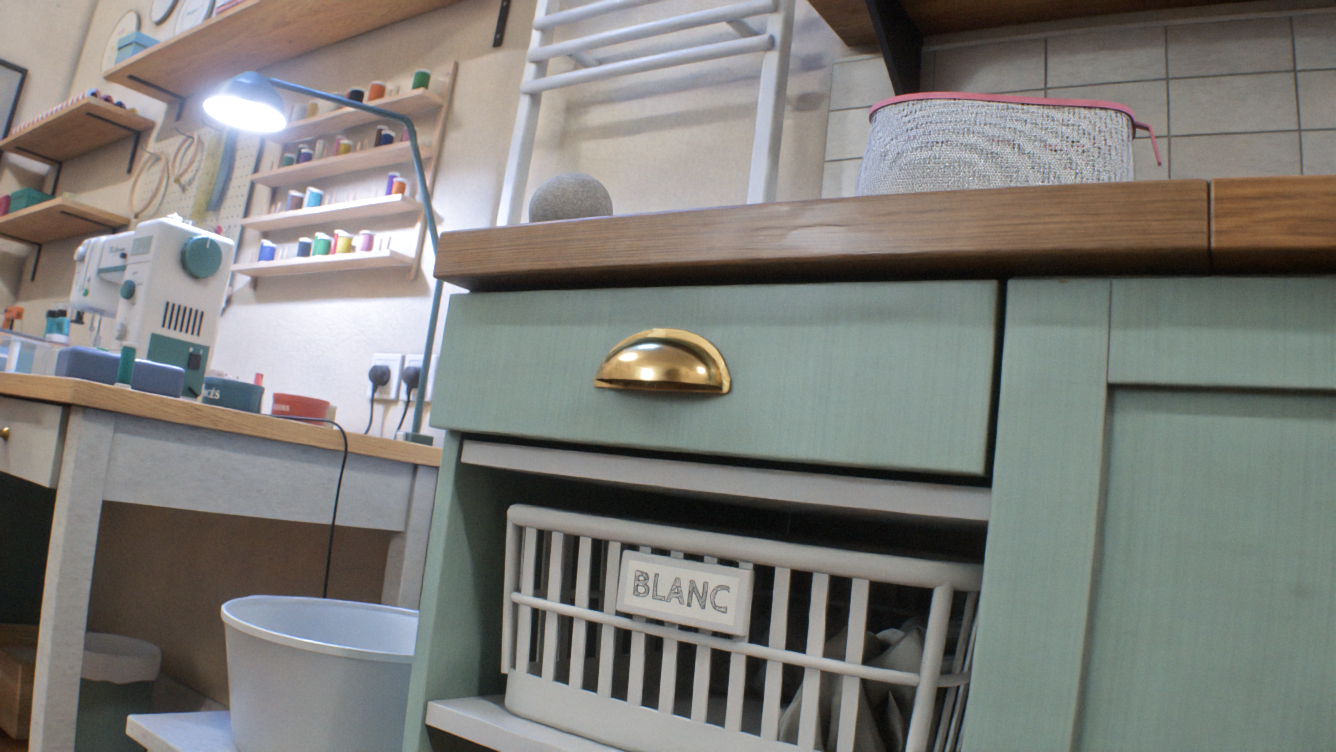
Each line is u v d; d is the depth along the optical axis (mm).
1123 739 421
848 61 1287
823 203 542
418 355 1661
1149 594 429
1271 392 414
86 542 1048
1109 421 457
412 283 1723
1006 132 591
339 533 1707
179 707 1899
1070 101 584
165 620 2015
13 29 2914
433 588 711
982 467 482
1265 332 414
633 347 596
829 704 626
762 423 559
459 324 720
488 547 752
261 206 1996
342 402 1773
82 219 2478
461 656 728
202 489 1194
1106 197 451
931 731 621
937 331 510
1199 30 1022
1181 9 1045
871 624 1092
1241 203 413
